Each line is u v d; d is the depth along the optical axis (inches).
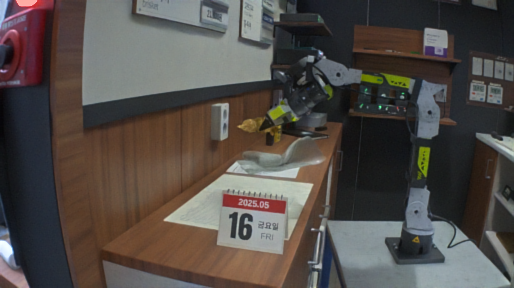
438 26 91.26
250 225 29.71
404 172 101.52
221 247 29.65
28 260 24.86
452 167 97.93
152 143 34.91
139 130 32.43
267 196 29.75
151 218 34.29
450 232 44.18
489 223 80.04
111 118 27.64
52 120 21.20
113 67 27.52
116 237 29.88
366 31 95.89
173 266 26.15
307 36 100.29
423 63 93.99
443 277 33.56
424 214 36.86
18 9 20.45
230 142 57.43
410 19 92.78
